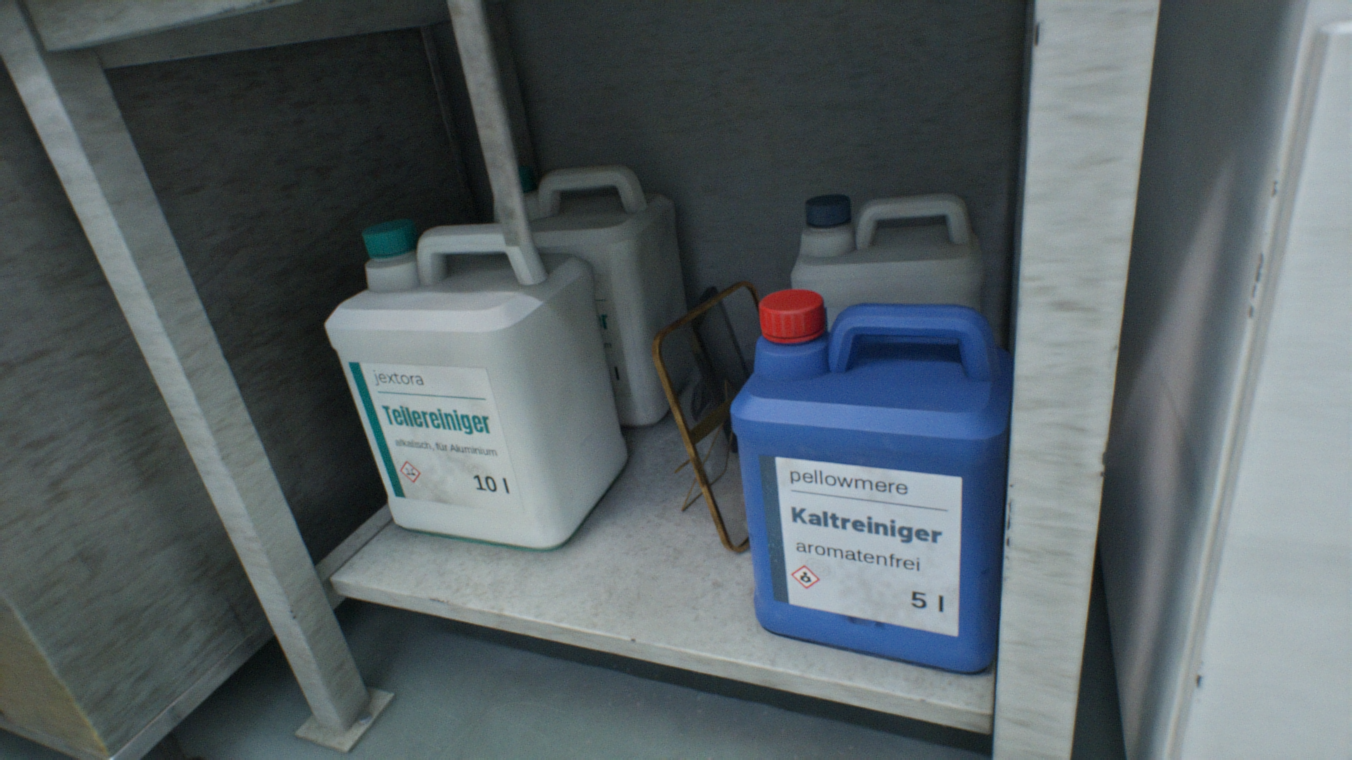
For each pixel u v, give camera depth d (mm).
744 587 721
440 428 780
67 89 581
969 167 959
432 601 775
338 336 774
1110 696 770
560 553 808
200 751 881
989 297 1021
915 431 516
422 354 742
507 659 937
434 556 837
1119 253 348
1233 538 389
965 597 560
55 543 676
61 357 674
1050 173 345
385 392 787
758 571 636
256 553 763
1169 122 565
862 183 1018
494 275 803
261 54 838
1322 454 356
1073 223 350
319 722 879
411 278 805
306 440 916
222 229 806
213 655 819
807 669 624
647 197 1023
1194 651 440
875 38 934
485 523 817
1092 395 382
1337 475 357
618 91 1089
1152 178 622
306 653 817
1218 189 422
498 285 769
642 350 967
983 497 522
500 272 809
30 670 700
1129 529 651
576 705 859
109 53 614
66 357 677
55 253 666
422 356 744
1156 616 528
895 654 608
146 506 747
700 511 838
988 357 534
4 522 641
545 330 755
